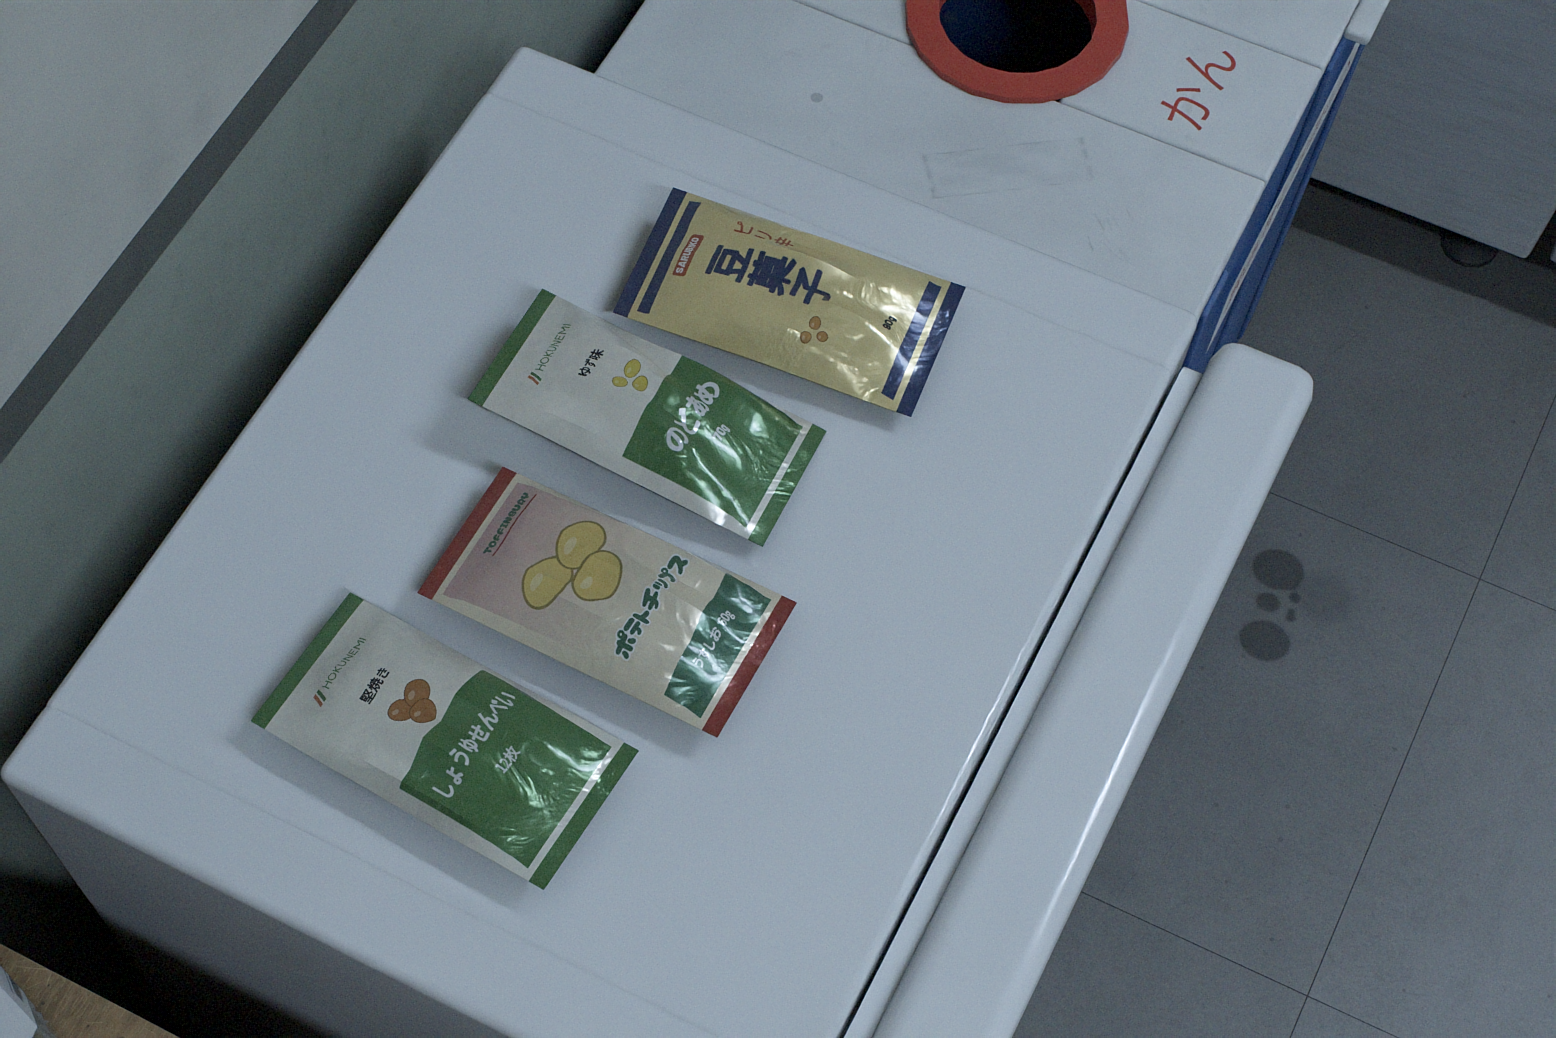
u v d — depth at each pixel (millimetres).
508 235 1025
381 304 1008
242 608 939
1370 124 1916
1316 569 1909
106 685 923
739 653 911
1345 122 1928
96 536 1004
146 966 1117
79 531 987
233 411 1077
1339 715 1848
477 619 919
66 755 909
